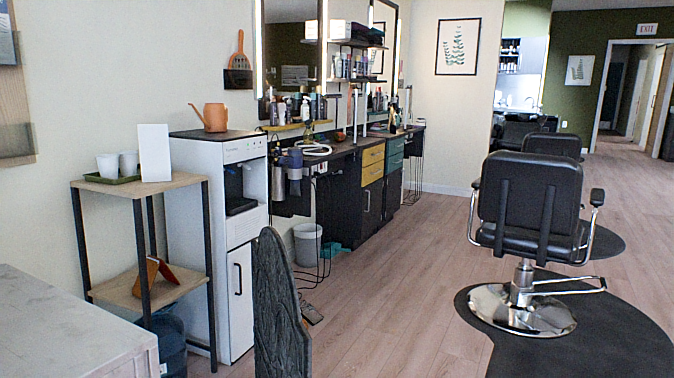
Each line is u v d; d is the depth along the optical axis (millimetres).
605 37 8276
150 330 1546
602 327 2349
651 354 2120
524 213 2074
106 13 1633
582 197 5182
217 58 2200
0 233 1403
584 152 8713
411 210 4471
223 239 1808
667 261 3305
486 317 2368
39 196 1498
